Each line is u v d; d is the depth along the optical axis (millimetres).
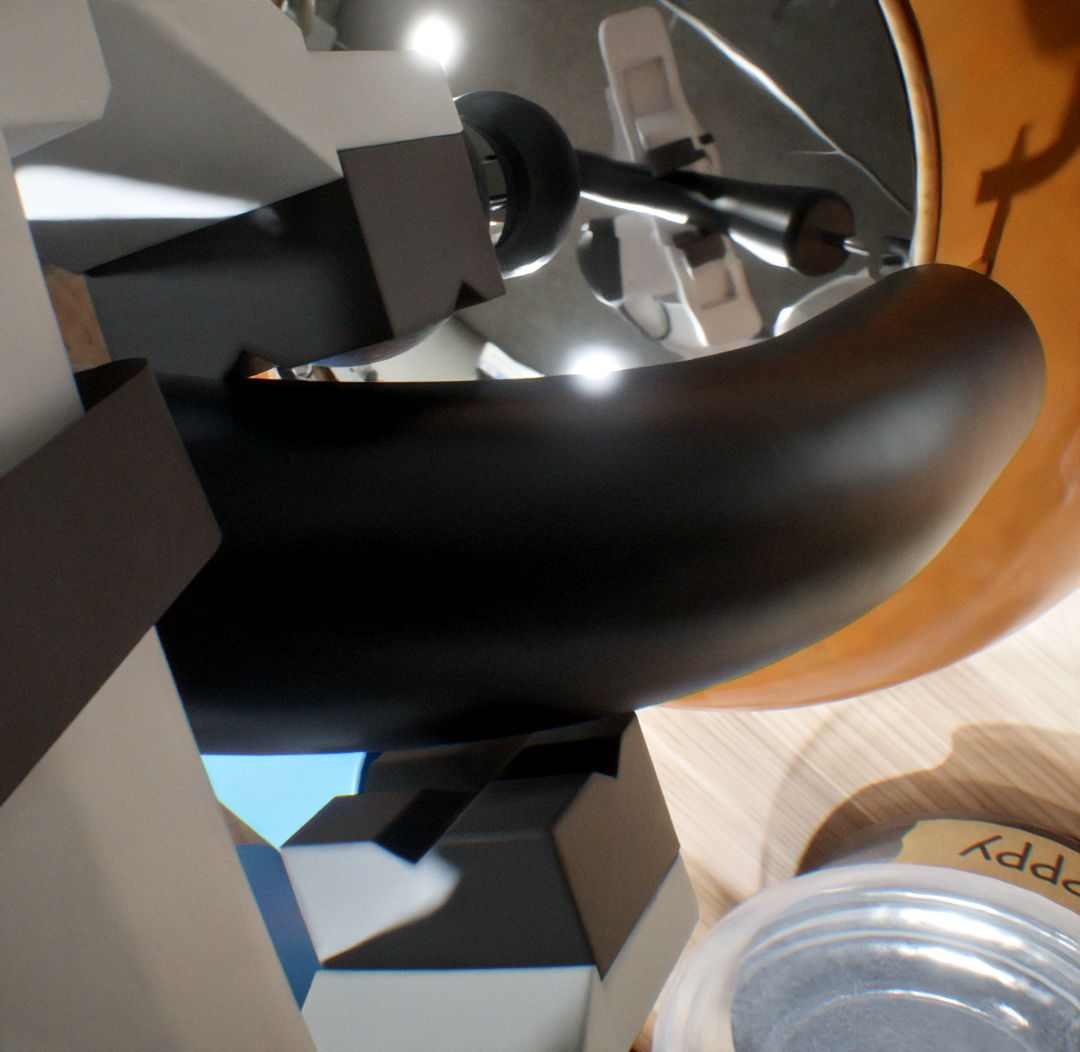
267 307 70
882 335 96
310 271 68
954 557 171
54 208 67
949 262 157
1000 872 247
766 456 78
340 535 65
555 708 71
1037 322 158
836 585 80
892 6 154
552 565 68
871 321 99
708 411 78
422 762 83
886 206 154
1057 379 161
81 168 64
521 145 162
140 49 56
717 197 156
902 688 281
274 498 65
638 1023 69
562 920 68
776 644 79
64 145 62
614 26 158
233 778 310
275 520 64
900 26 153
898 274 119
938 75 154
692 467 74
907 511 85
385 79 73
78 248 71
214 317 71
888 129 154
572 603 69
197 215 69
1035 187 155
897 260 156
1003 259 157
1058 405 162
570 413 74
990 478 102
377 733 68
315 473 66
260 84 61
